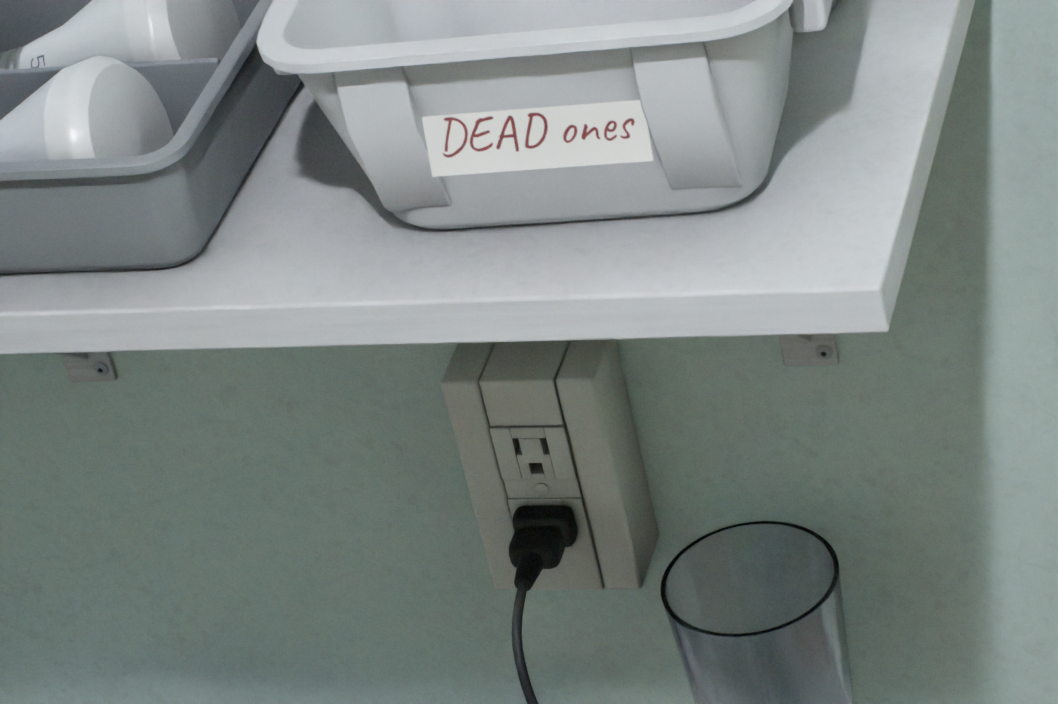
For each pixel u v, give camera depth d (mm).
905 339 1301
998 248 1263
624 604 1429
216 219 1077
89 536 1489
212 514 1460
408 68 992
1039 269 1264
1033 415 1308
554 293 1006
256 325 1042
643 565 1371
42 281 1080
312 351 1385
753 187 1021
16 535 1500
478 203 1035
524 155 1005
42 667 1551
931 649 1399
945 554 1365
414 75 994
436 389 1381
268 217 1084
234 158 1091
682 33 955
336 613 1478
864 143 1044
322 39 1038
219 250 1073
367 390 1391
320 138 1124
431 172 1022
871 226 1000
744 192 1020
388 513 1432
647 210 1026
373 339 1033
